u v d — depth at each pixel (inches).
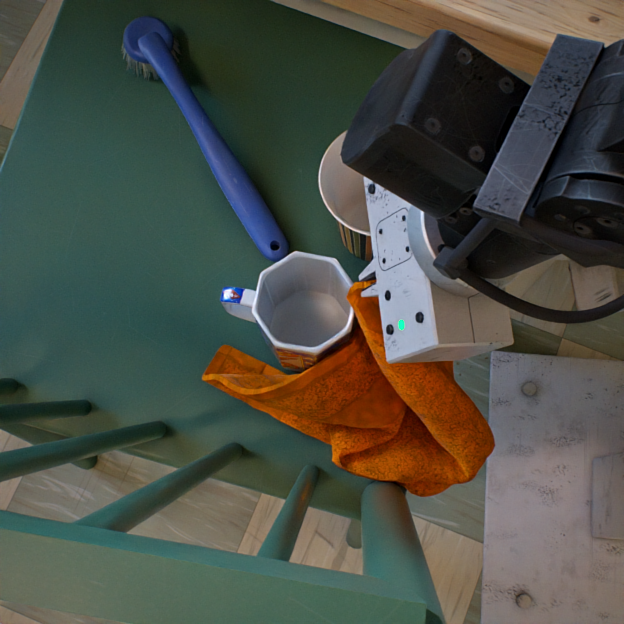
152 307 26.60
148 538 11.32
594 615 40.68
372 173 14.23
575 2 16.62
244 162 27.87
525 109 12.77
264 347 26.28
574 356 44.44
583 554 41.40
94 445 19.13
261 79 28.66
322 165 23.29
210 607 8.60
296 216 27.39
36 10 49.72
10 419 20.28
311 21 29.23
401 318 17.65
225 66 28.78
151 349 26.26
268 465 25.35
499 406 43.27
